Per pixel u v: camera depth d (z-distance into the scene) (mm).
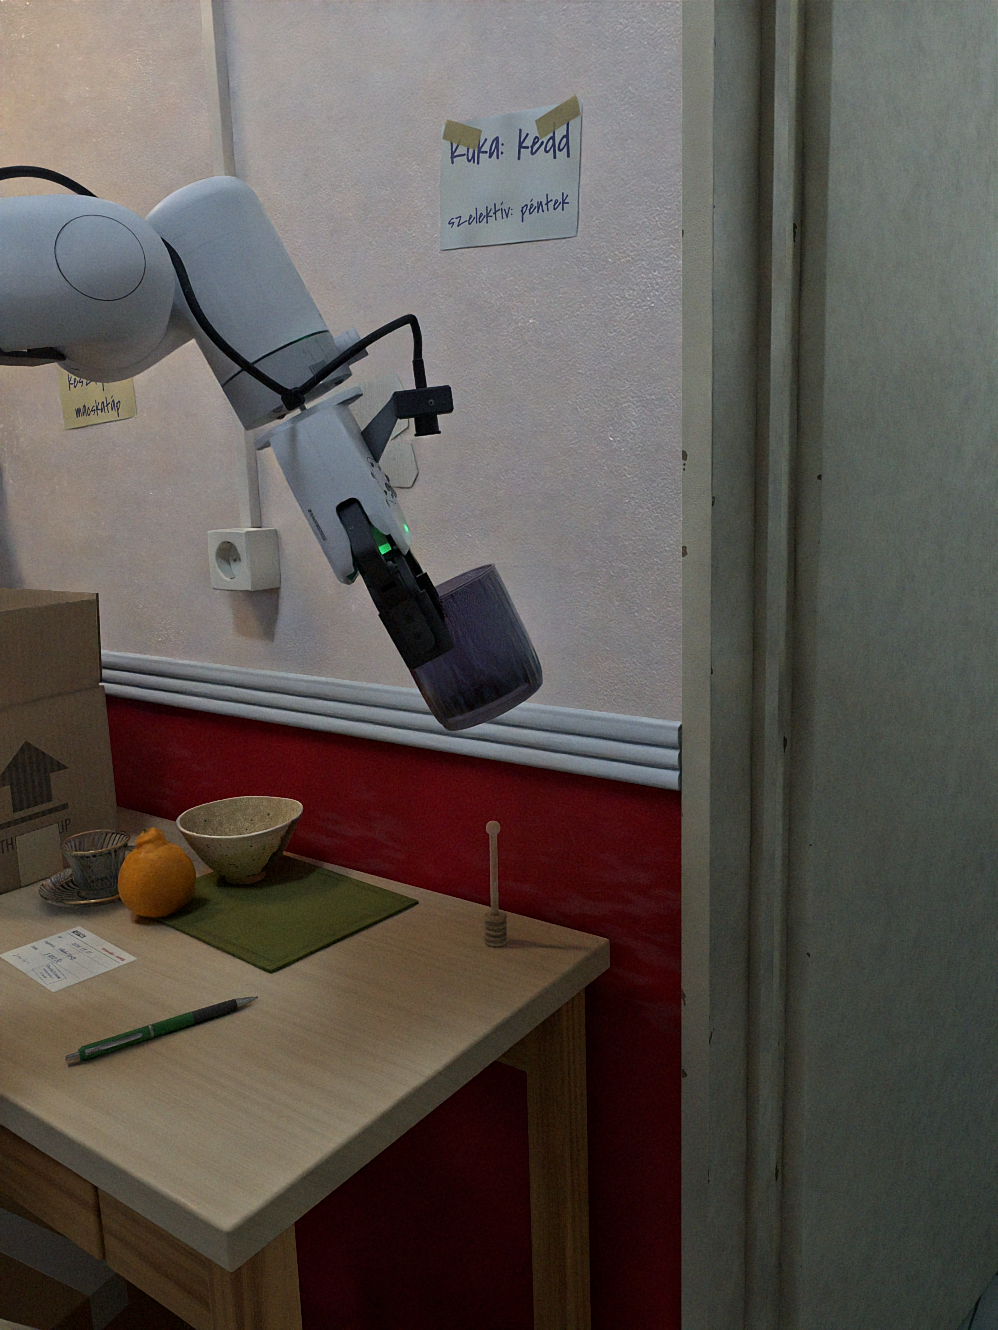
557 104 811
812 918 977
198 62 1035
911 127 945
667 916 878
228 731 1184
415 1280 1152
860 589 973
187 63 1044
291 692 1096
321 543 608
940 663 1121
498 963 852
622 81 778
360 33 912
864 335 925
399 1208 1147
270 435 611
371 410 975
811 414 897
